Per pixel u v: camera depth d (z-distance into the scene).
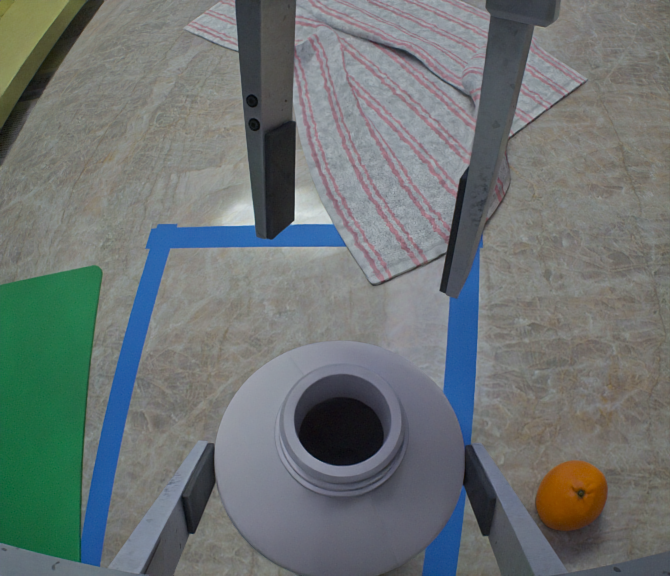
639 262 0.458
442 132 0.569
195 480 0.137
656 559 0.066
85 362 0.524
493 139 0.105
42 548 0.436
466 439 0.422
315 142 0.596
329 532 0.133
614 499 0.370
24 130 0.764
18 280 0.606
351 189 0.555
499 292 0.476
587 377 0.422
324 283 0.516
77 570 0.068
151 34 0.805
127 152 0.666
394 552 0.138
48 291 0.580
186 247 0.569
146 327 0.533
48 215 0.647
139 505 0.447
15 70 1.015
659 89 0.550
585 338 0.438
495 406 0.430
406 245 0.512
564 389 0.423
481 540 0.381
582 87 0.571
